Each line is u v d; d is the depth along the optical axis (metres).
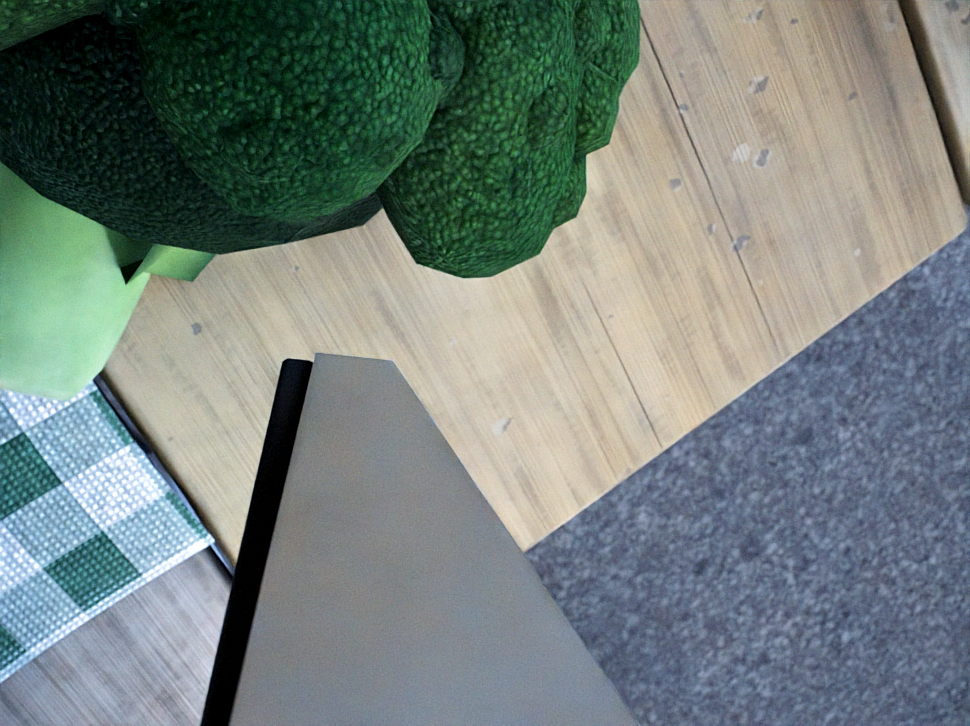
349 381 0.092
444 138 0.199
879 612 1.320
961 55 0.357
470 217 0.206
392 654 0.069
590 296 0.337
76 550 0.306
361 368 0.094
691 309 0.349
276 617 0.070
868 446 1.249
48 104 0.197
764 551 1.240
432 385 0.328
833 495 1.251
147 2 0.178
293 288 0.308
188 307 0.300
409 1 0.185
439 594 0.073
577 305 0.336
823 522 1.256
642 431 0.355
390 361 0.095
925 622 1.349
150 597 0.317
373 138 0.184
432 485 0.082
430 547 0.077
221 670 0.072
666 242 0.341
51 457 0.297
